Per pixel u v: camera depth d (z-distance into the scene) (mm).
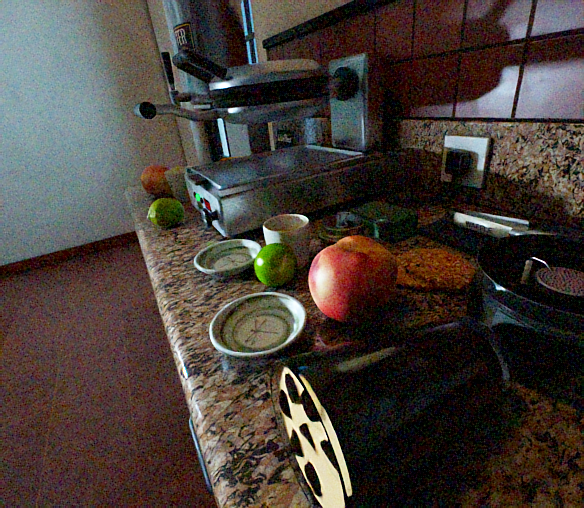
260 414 248
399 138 688
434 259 401
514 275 282
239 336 318
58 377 1561
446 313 328
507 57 481
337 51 794
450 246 451
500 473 194
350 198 629
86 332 1859
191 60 486
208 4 779
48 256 2734
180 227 638
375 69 630
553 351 213
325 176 582
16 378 1585
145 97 2686
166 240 585
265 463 214
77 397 1438
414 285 367
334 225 443
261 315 343
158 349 1665
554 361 215
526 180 495
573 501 178
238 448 226
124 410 1349
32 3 2186
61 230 2724
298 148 801
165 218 619
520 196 510
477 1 493
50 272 2633
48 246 2719
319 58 862
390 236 477
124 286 2295
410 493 190
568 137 434
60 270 2647
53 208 2643
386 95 702
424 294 360
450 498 186
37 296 2298
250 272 447
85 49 2399
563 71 429
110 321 1931
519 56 467
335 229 433
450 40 547
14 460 1202
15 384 1550
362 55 616
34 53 2275
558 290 236
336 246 316
